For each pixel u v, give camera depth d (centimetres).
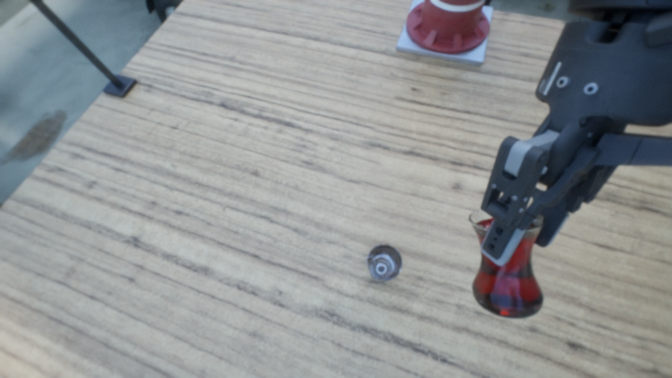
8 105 185.0
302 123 64.3
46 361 46.3
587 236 50.4
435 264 49.7
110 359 45.9
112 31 212.2
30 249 54.8
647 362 42.1
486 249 22.9
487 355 43.5
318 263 50.8
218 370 44.5
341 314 47.0
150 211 56.9
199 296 49.4
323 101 66.8
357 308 47.3
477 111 63.2
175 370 44.8
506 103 63.8
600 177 20.9
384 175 57.6
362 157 59.7
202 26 81.0
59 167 62.6
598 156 18.0
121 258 53.1
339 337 45.6
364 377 43.1
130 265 52.4
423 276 48.9
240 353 45.4
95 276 51.9
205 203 57.0
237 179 59.0
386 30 76.2
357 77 69.5
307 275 50.0
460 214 53.3
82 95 185.4
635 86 14.8
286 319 47.1
